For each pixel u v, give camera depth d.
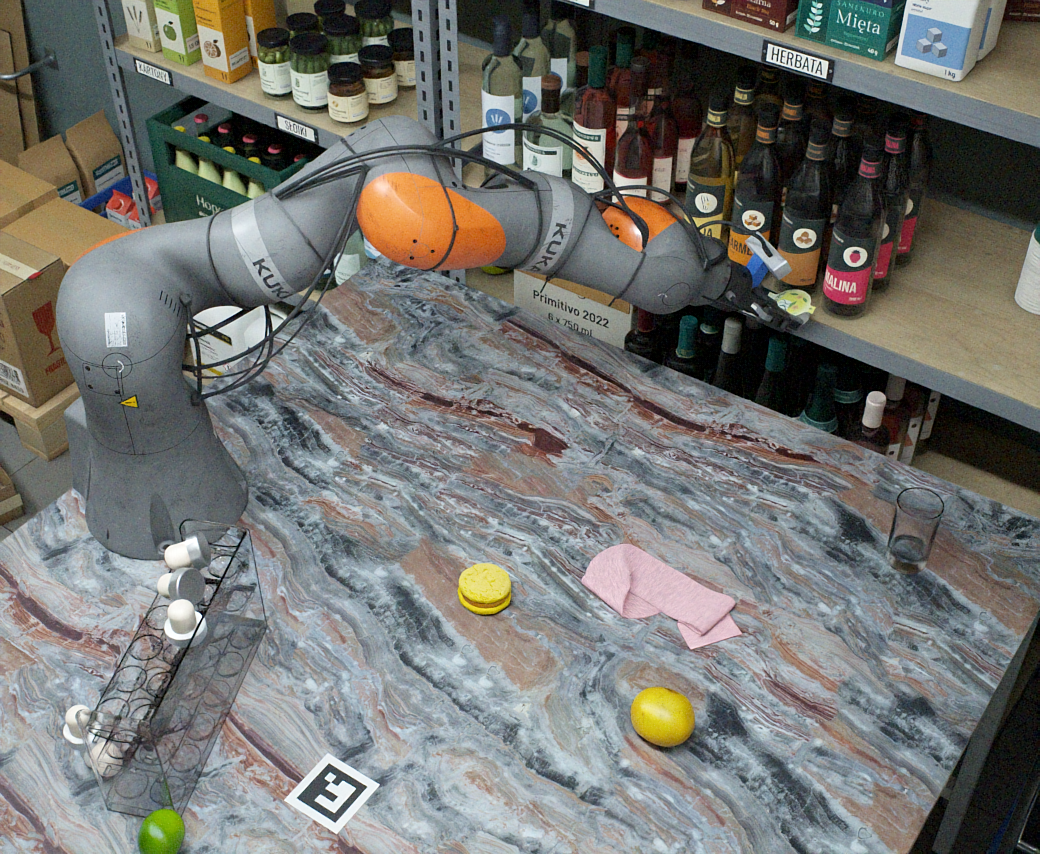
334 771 1.774
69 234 3.406
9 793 1.753
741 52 2.048
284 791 1.753
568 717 1.834
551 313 2.780
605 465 2.191
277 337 2.438
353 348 2.414
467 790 1.752
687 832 1.706
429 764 1.781
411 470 2.186
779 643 1.924
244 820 1.722
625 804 1.735
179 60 2.900
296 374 2.363
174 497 2.010
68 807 1.737
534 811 1.729
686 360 2.522
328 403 2.306
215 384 2.344
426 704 1.851
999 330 2.221
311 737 1.813
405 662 1.903
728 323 2.423
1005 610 1.965
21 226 3.434
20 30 3.916
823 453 2.209
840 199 2.231
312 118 2.734
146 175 3.886
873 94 1.957
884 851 1.685
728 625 1.944
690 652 1.913
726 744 1.801
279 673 1.891
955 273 2.336
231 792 1.752
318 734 1.816
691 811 1.727
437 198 1.753
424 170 1.762
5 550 2.064
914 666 1.893
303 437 2.244
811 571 2.022
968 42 1.861
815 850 1.686
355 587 2.005
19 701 1.859
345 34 2.721
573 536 2.077
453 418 2.276
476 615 1.965
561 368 2.370
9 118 4.114
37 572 2.031
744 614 1.963
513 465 2.193
